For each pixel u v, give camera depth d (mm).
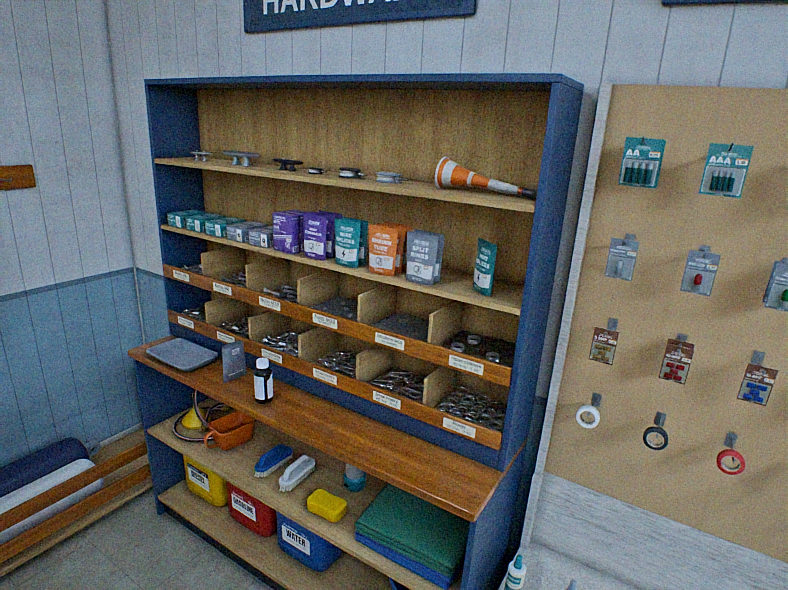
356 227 1523
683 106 1142
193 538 2228
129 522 2289
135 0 2121
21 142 2083
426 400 1519
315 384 1766
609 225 1300
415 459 1468
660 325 1294
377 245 1487
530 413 1570
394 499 1721
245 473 1947
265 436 2186
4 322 2177
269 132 1874
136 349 2050
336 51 1641
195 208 2158
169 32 2054
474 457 1471
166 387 2228
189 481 2331
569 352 1449
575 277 1358
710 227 1176
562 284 1435
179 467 2389
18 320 2226
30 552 2014
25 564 2022
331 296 1850
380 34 1539
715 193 1071
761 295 1153
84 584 1959
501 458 1420
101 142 2374
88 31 2208
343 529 1703
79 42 2187
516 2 1303
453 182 1381
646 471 1413
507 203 1218
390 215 1677
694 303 1237
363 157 1675
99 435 2694
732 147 1005
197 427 2205
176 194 2063
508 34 1336
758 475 1253
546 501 1622
